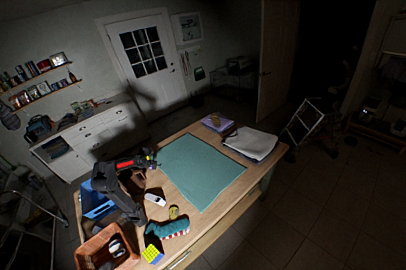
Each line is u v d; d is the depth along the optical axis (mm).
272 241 1252
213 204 779
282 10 1764
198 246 1152
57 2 1333
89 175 2271
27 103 1666
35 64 1643
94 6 1786
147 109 3102
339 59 2376
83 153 2117
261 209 1511
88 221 775
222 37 3421
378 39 1459
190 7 2673
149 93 2977
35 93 1714
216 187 853
